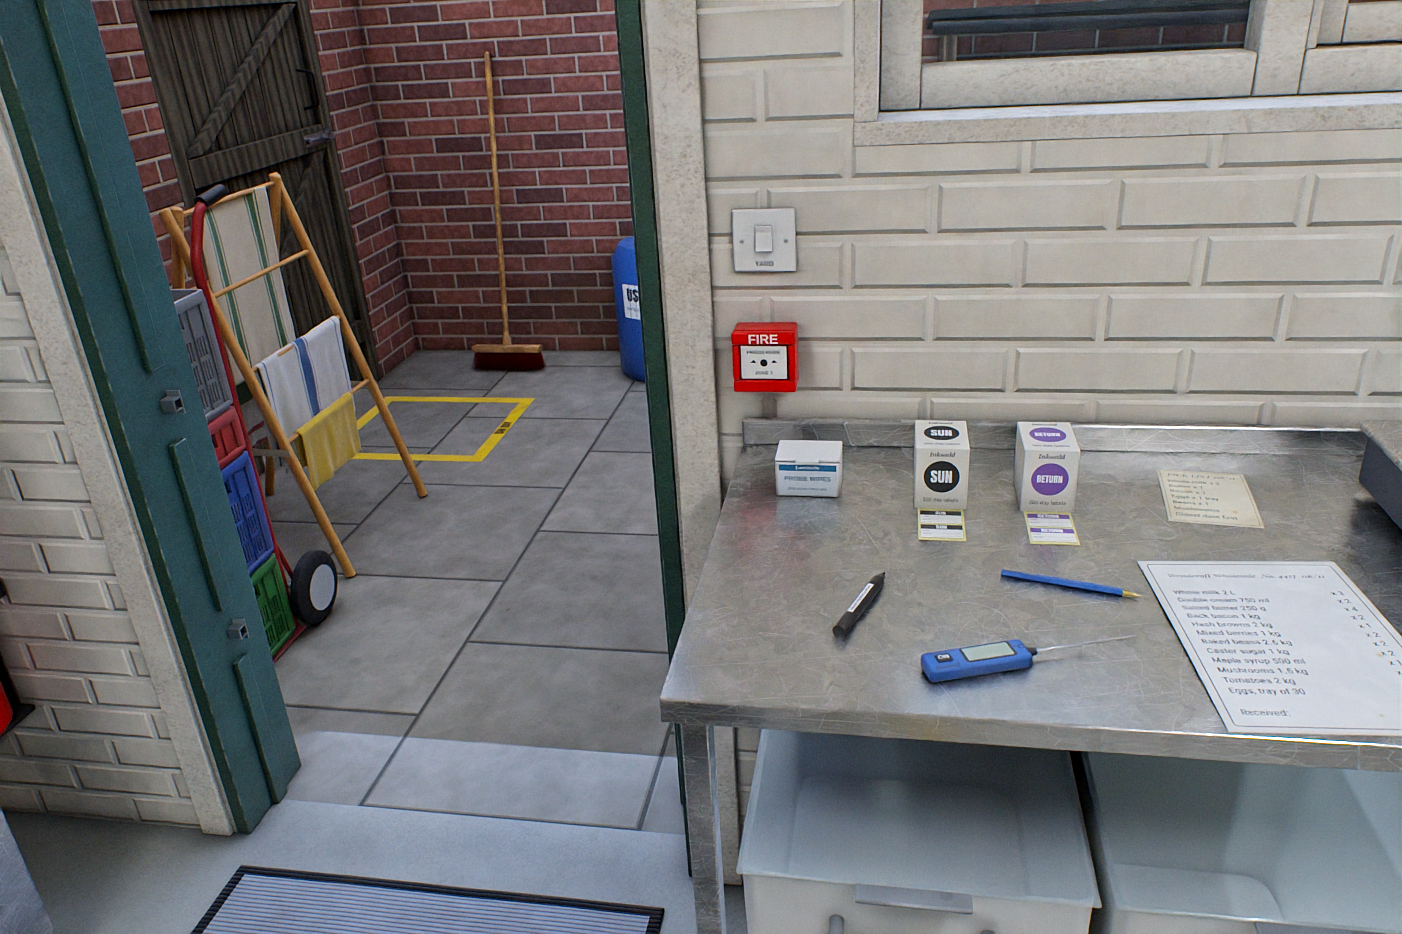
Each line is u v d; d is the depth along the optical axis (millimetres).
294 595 2729
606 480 3561
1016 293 1405
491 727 2402
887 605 1139
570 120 4392
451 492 3546
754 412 1546
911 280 1423
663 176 1408
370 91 4484
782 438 1536
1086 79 1371
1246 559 1182
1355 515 1257
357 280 4411
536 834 2090
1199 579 1147
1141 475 1386
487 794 2202
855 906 1130
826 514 1338
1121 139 1302
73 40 1631
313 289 4126
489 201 4604
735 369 1467
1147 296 1377
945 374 1470
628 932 1854
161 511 1853
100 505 1822
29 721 2112
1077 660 1031
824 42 1315
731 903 1907
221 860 2076
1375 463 1259
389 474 3709
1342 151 1265
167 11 3270
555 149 4455
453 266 4764
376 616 2862
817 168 1382
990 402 1476
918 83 1409
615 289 4335
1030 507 1310
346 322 3303
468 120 4467
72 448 1798
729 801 1858
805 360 1498
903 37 1388
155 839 2139
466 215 4650
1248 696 964
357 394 4479
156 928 1931
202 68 3440
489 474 3660
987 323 1429
